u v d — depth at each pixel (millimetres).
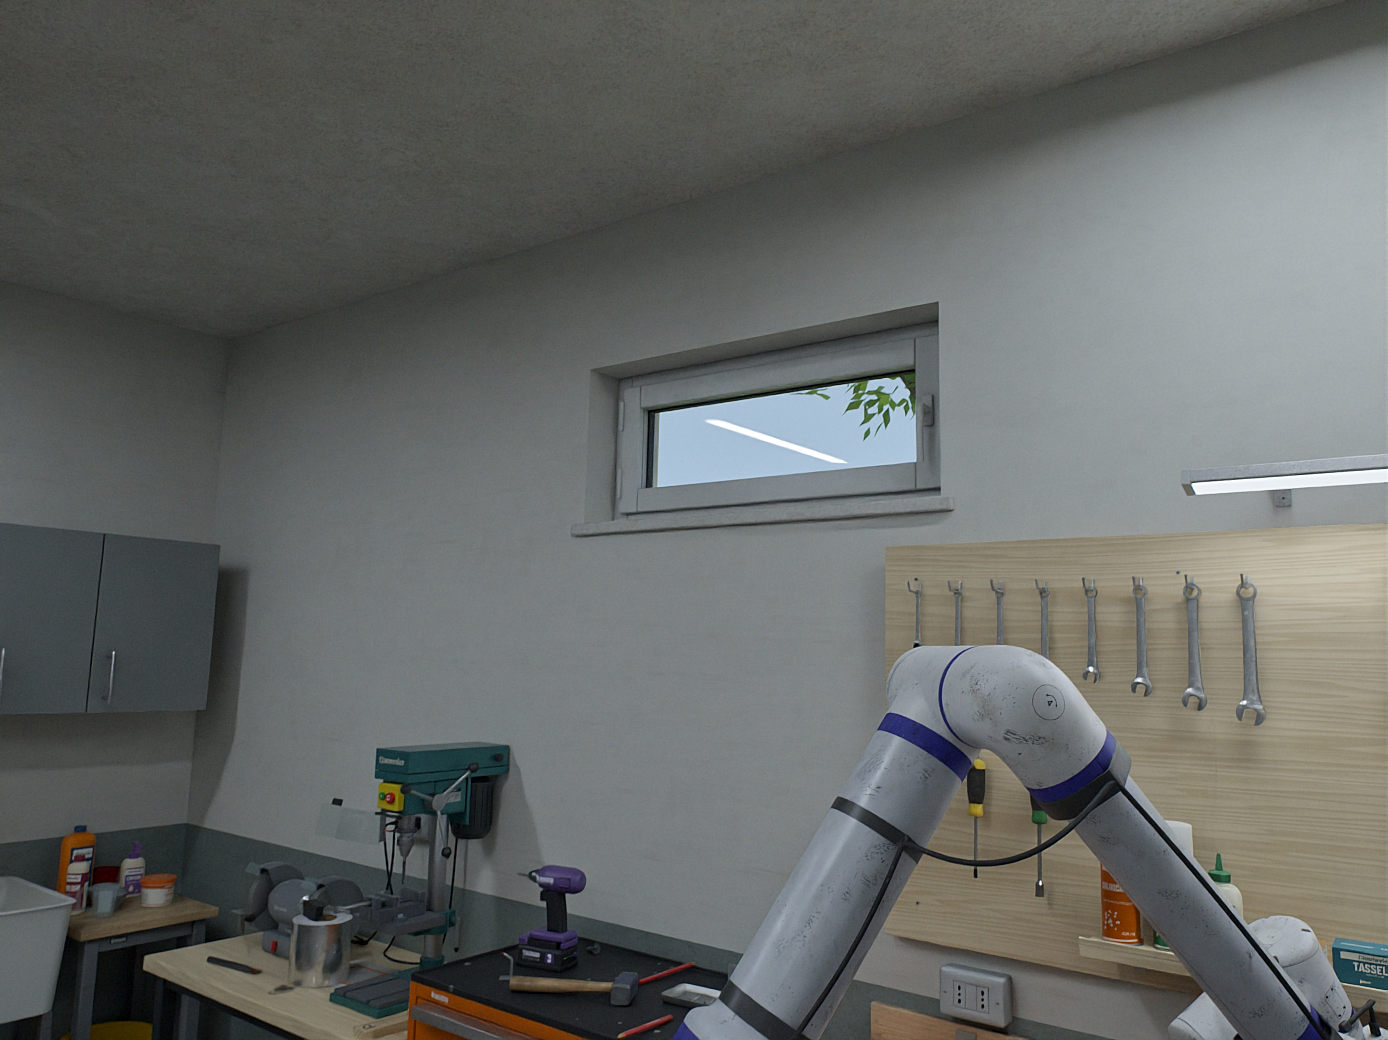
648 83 2137
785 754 2295
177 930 3291
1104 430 1968
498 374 3042
